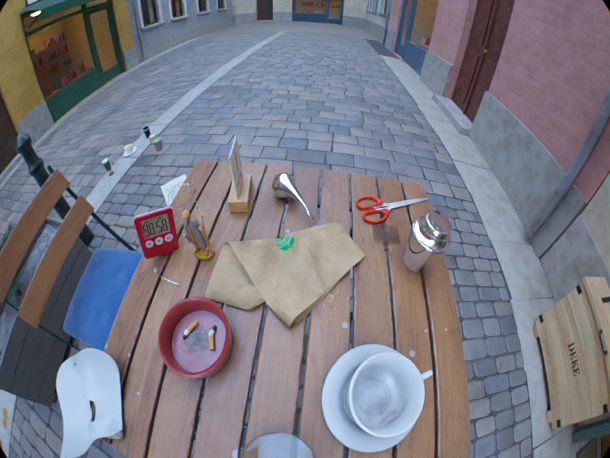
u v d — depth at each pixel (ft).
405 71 13.759
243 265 1.149
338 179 1.725
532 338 2.999
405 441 0.723
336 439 0.749
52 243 1.319
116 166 5.762
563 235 3.396
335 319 1.087
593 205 2.470
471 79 7.876
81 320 1.501
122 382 0.784
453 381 0.871
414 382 0.741
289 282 1.106
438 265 1.290
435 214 1.073
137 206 4.753
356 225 1.457
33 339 1.724
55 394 1.894
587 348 1.602
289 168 1.781
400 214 1.536
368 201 1.596
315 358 0.969
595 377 1.224
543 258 4.051
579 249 2.838
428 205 1.612
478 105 7.610
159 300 1.077
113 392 0.724
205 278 1.183
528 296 3.587
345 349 0.997
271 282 1.142
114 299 1.688
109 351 0.858
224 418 0.776
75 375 0.671
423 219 1.151
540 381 2.427
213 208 1.496
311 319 1.085
